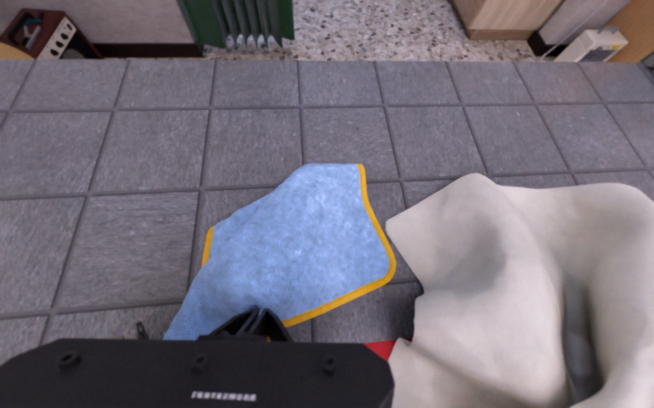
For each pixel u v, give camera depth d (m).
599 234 0.202
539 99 0.296
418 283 0.202
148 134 0.237
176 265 0.194
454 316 0.134
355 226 0.214
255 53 1.407
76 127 0.234
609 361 0.132
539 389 0.130
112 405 0.060
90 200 0.208
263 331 0.135
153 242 0.199
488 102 0.288
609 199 0.203
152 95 0.256
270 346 0.078
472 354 0.130
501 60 1.544
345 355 0.076
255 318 0.135
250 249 0.163
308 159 0.240
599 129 0.284
